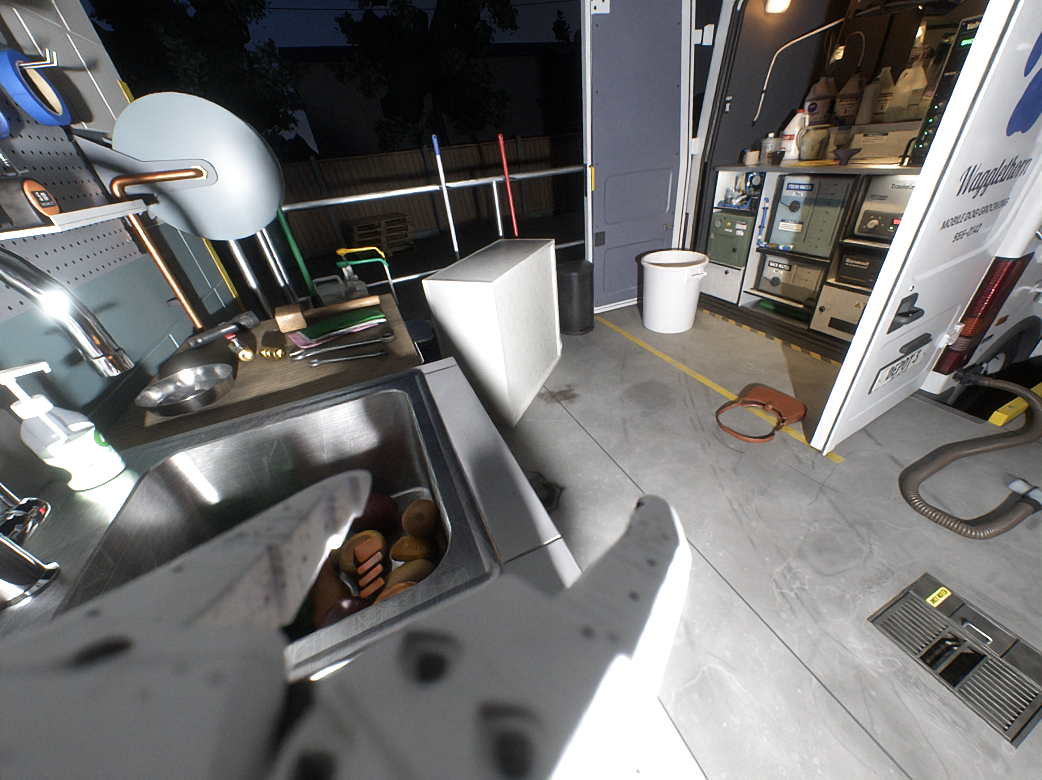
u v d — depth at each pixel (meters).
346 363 0.809
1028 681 0.916
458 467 0.478
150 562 0.485
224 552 0.064
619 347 2.538
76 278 0.686
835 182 2.167
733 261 2.800
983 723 0.860
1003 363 2.183
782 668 0.982
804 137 2.437
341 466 0.684
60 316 0.299
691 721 0.911
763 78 2.533
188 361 0.895
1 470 0.477
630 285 3.013
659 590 0.061
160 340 0.923
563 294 2.613
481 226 9.939
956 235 1.264
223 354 0.911
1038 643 0.975
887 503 1.360
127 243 0.869
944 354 1.798
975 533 1.201
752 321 2.688
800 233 2.421
